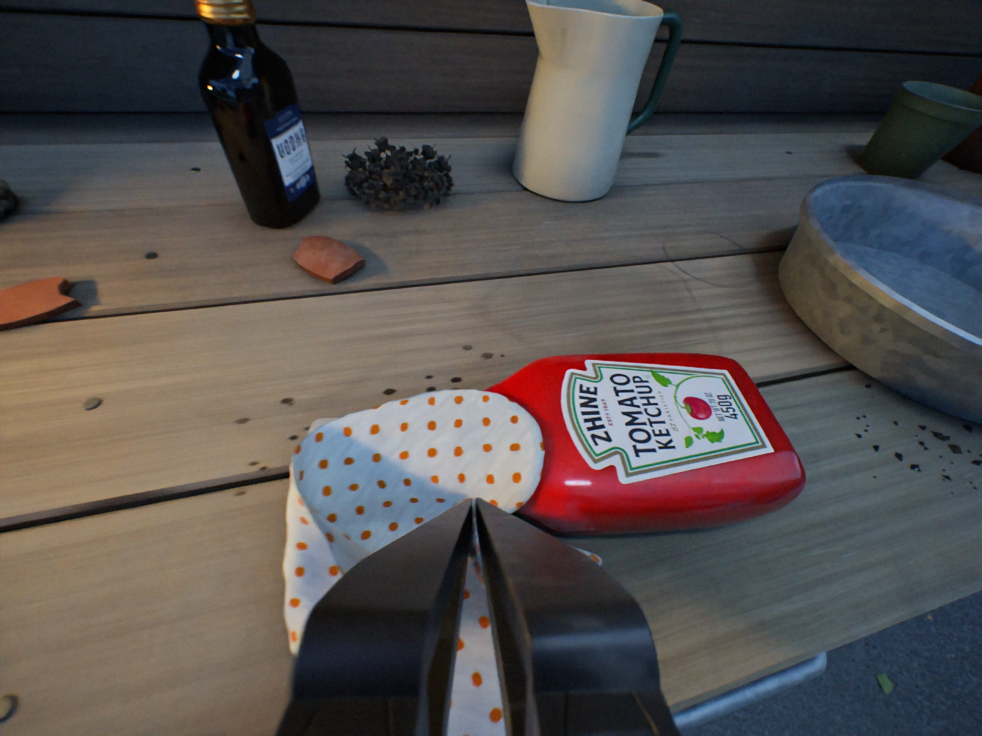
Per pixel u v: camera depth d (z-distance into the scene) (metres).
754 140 0.518
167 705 0.136
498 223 0.341
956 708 0.858
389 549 0.089
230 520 0.174
